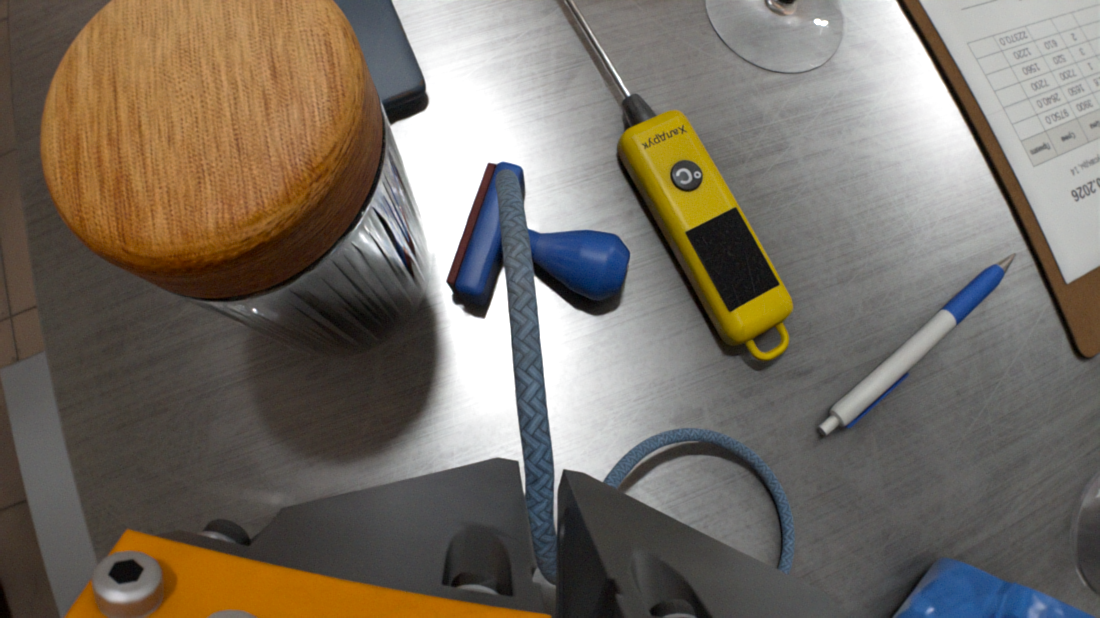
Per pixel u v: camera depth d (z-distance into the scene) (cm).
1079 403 30.8
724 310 28.1
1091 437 30.6
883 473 29.4
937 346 30.7
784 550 28.0
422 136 30.3
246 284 15.6
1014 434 30.2
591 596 8.7
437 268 29.3
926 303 31.0
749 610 7.8
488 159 30.4
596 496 11.6
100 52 14.0
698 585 8.3
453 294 29.2
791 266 30.7
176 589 5.5
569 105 31.2
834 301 30.6
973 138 32.9
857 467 29.3
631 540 9.6
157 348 27.7
